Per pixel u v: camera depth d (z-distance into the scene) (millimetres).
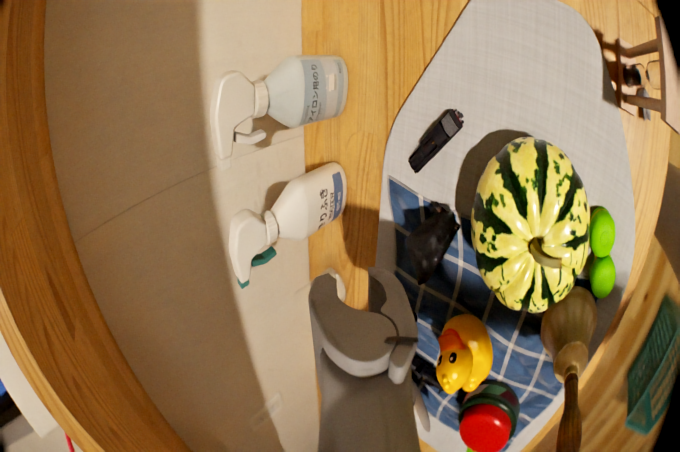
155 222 290
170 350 347
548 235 119
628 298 99
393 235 330
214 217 367
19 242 58
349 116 368
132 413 204
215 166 346
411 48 263
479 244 168
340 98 347
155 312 314
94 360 157
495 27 159
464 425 251
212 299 398
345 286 495
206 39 274
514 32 147
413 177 283
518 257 138
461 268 264
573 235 103
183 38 249
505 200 141
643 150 65
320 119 345
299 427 779
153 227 289
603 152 104
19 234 59
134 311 283
